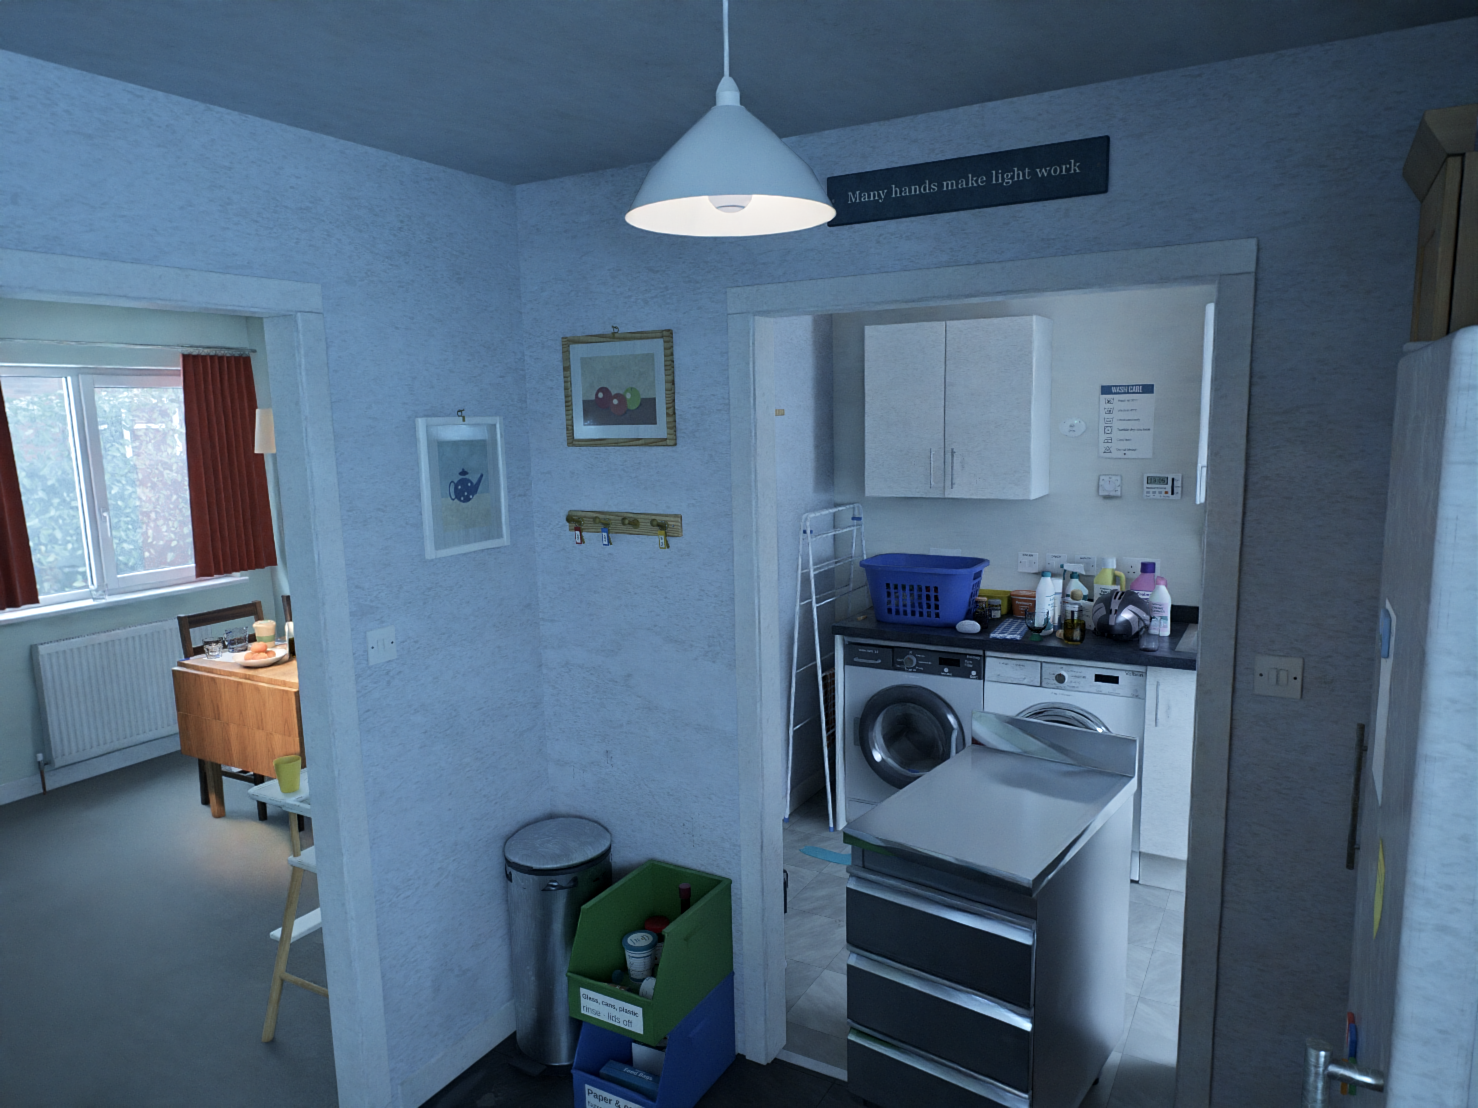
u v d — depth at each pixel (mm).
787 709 4406
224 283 2021
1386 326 1805
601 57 1776
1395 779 937
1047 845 2147
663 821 2817
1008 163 2075
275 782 2945
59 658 4887
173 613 5468
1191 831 2092
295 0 1506
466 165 2516
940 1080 2208
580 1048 2581
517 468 2819
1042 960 2080
